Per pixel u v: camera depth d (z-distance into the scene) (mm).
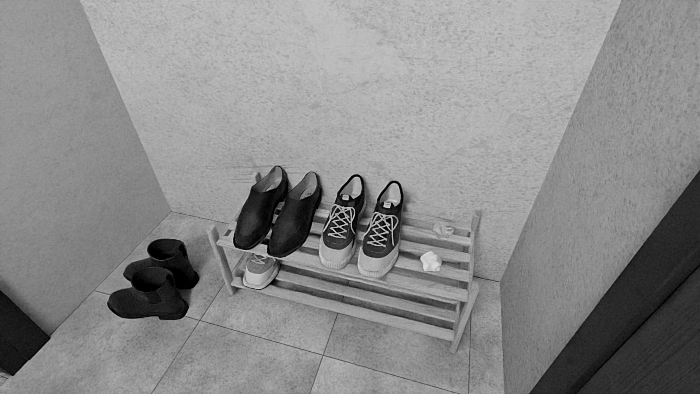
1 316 924
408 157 1012
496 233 1095
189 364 1008
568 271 687
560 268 728
